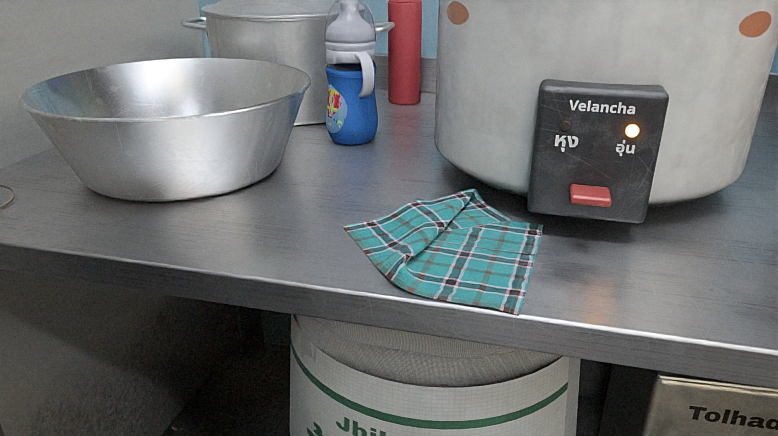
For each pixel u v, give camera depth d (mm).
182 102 790
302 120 853
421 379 664
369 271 483
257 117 581
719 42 484
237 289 482
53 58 797
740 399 786
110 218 574
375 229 550
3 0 715
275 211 589
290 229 553
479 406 664
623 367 980
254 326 1365
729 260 500
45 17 778
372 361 678
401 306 449
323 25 812
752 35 495
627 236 540
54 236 539
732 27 482
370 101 761
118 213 584
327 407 729
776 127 855
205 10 838
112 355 980
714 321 420
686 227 557
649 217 577
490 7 525
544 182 519
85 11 843
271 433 1153
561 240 533
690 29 474
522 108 533
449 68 600
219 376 1303
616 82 493
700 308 435
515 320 429
